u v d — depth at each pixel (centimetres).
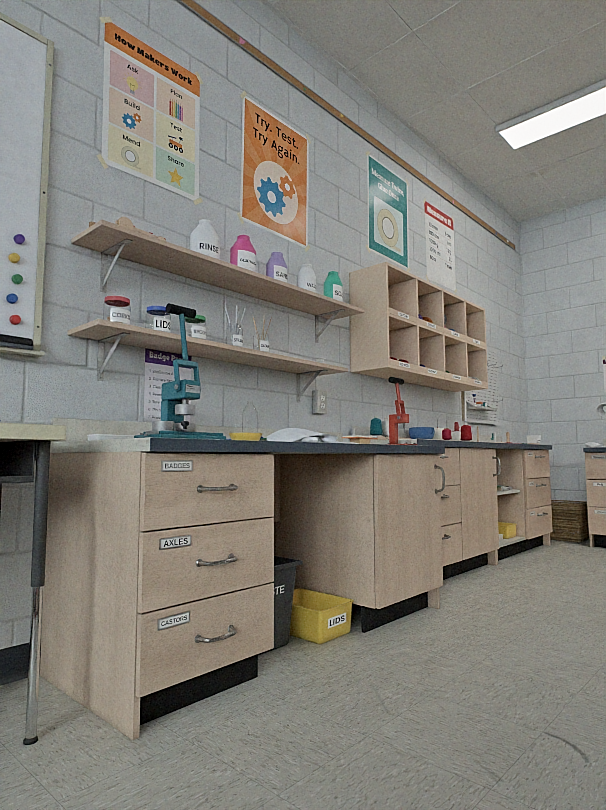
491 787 107.8
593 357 453.2
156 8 214.2
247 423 235.5
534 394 484.5
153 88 210.4
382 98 330.7
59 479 163.2
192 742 125.1
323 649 185.4
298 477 231.1
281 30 269.8
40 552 128.6
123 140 198.9
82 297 183.5
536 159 398.8
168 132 214.2
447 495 279.3
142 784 109.0
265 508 159.5
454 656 178.7
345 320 293.5
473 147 382.7
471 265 420.1
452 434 360.2
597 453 392.8
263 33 259.8
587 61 300.1
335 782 109.6
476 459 313.6
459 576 298.4
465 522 297.9
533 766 115.1
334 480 217.4
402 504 215.1
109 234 174.1
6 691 152.6
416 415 342.8
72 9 187.7
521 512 368.5
